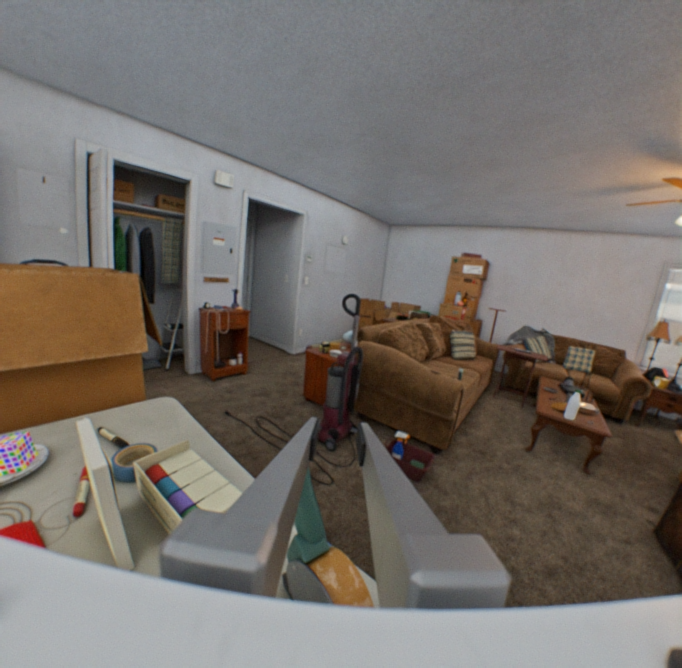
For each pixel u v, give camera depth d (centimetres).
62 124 157.5
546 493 160.2
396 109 164.6
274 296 428.8
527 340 351.5
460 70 122.2
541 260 385.2
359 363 184.6
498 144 185.2
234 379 291.4
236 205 284.1
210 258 276.1
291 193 337.7
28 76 135.8
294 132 209.7
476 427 245.0
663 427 273.3
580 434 183.7
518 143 178.2
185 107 176.8
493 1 84.3
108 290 72.8
